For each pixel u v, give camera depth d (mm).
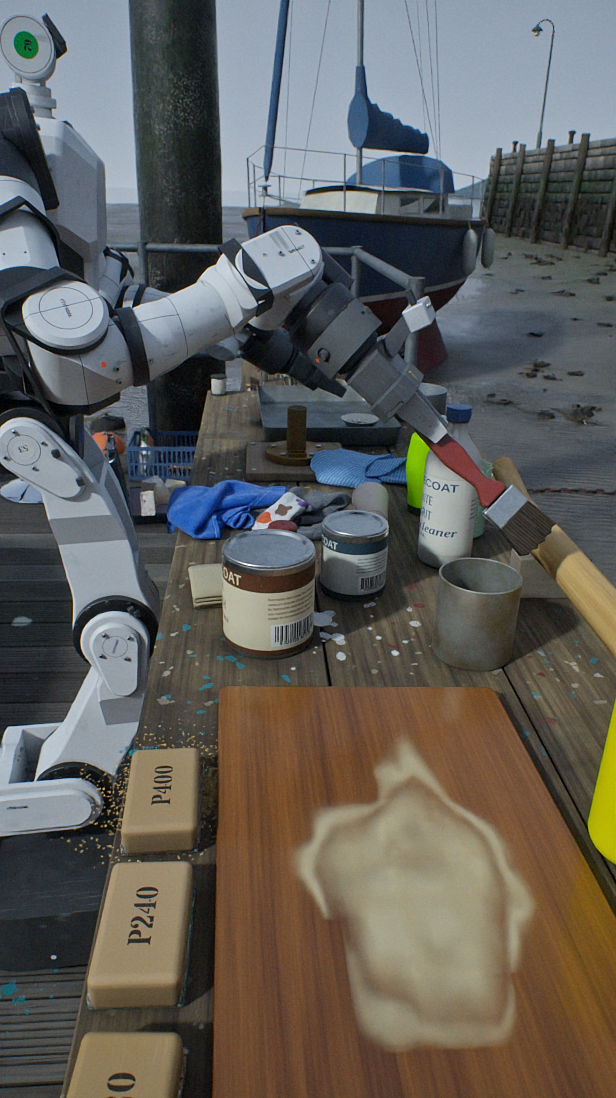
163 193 3780
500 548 1234
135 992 514
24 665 2335
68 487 1176
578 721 830
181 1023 519
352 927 573
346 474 1470
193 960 561
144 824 637
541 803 696
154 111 3644
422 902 594
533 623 1019
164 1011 526
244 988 527
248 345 1475
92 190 1006
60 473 1165
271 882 609
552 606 1063
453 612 894
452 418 1087
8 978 1416
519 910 589
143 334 781
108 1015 522
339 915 583
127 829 633
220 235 4002
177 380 4154
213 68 3671
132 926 548
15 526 3280
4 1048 1300
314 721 795
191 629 982
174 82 3587
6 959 1370
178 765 702
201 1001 533
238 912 583
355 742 767
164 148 3695
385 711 814
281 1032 500
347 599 1057
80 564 1268
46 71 990
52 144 952
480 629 887
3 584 2803
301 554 909
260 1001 519
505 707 849
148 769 696
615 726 614
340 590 1054
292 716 802
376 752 754
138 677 1323
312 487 1466
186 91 3614
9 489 3623
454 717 807
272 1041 495
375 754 751
